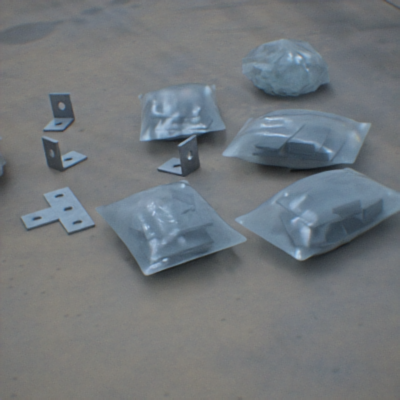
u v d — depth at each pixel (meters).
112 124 1.560
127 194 1.320
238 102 1.577
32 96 1.736
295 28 1.904
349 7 1.993
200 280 1.096
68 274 1.145
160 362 0.964
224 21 2.007
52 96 1.586
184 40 1.921
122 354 0.984
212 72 1.726
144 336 1.009
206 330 1.005
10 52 2.008
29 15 2.266
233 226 1.200
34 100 1.715
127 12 2.170
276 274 1.086
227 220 1.217
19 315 1.075
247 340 0.979
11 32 2.151
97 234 1.227
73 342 1.014
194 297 1.065
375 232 1.142
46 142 1.413
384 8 1.959
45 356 0.997
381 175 1.275
